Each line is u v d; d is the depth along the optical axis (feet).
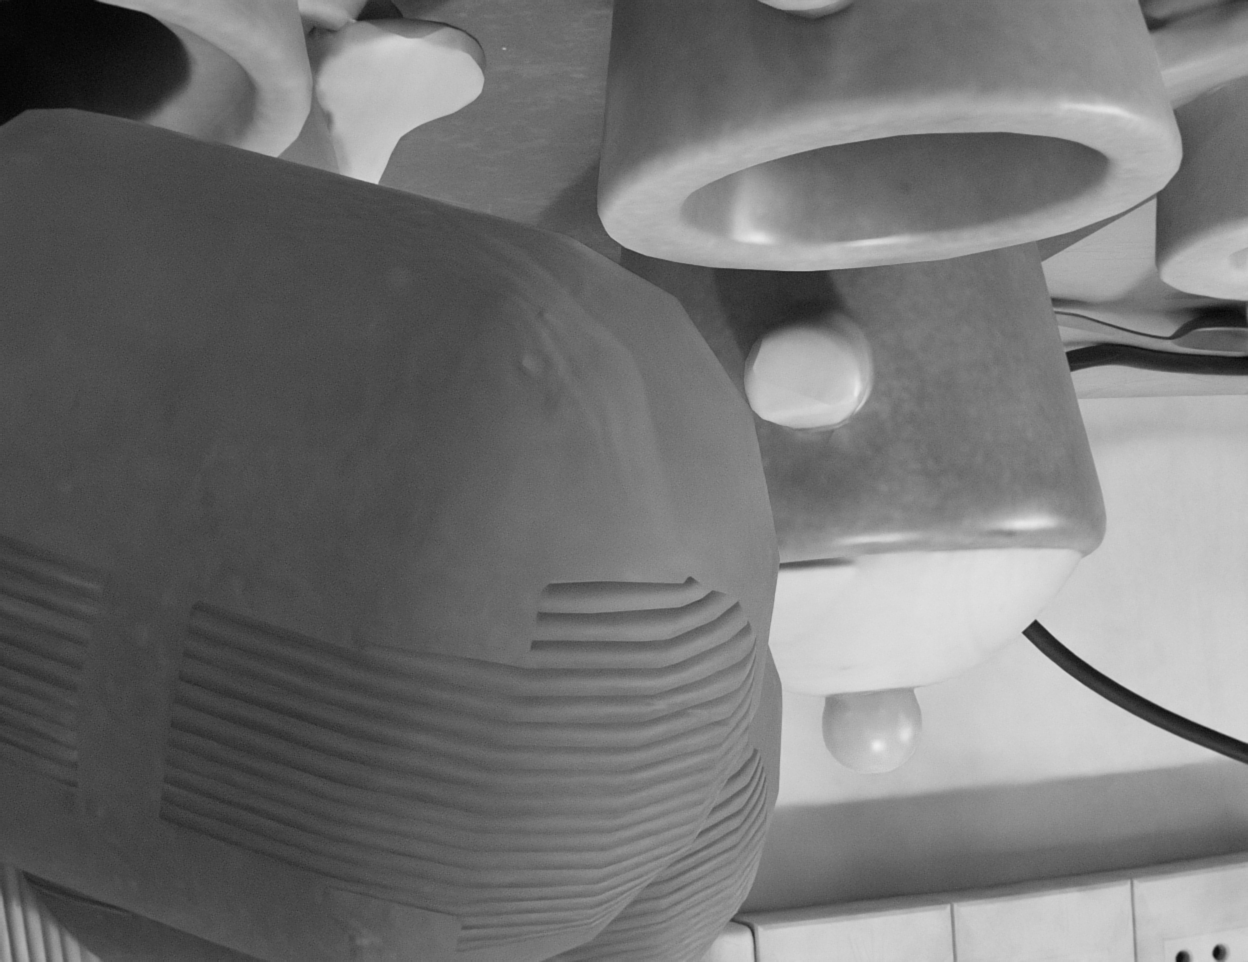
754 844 0.172
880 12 0.528
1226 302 1.528
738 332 0.860
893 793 1.885
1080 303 1.499
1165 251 0.783
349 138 0.749
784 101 0.529
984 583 0.851
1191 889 1.823
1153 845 1.941
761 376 0.808
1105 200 0.627
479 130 0.945
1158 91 0.563
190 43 0.417
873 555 0.831
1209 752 1.973
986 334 0.859
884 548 0.825
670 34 0.562
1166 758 1.960
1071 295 1.466
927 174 0.672
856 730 0.904
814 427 0.834
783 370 0.805
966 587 0.848
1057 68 0.530
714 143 0.541
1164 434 2.018
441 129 0.939
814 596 0.845
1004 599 0.864
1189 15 0.731
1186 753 1.966
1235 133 0.742
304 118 0.445
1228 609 2.004
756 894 1.837
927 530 0.823
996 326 0.864
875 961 1.739
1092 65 0.537
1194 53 0.727
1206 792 1.965
